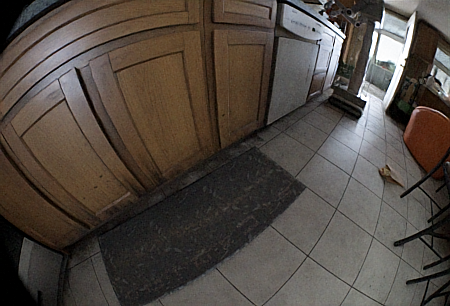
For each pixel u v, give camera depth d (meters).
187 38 0.333
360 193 0.691
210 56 0.444
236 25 0.425
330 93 1.914
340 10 0.943
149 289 0.311
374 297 0.228
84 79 0.194
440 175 0.578
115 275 0.301
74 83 0.167
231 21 0.384
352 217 0.586
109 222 0.490
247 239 0.535
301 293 0.351
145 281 0.333
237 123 0.744
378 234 0.480
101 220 0.378
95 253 0.340
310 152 0.945
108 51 0.209
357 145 1.027
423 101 1.122
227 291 0.371
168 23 0.267
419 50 0.847
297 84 0.955
